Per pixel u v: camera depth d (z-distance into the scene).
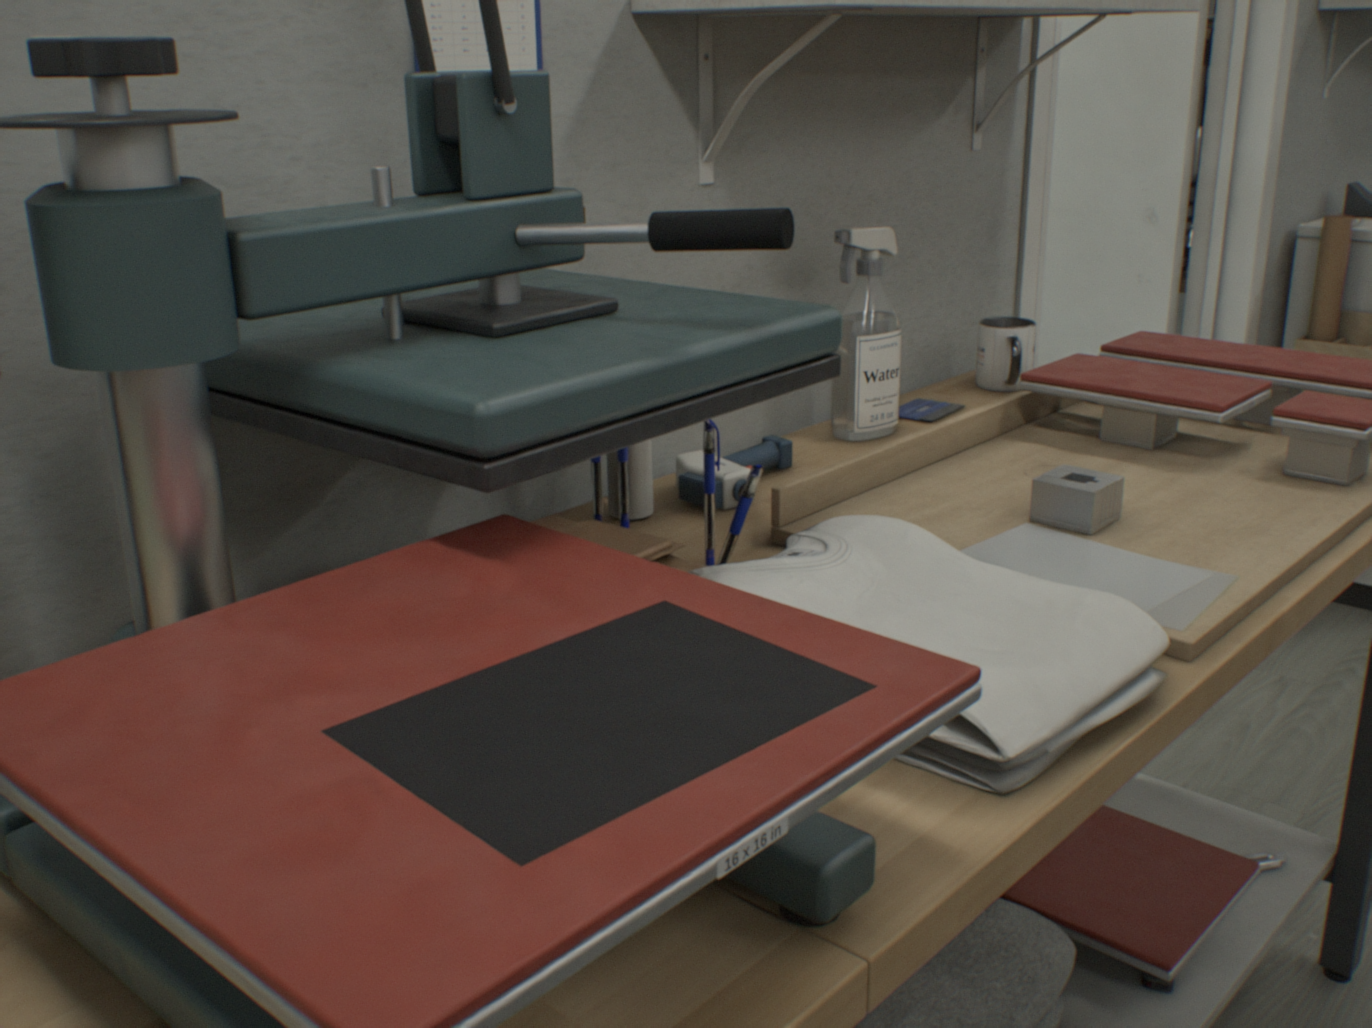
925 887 0.817
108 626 1.143
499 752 0.660
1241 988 1.923
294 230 0.906
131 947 0.698
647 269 1.542
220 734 0.682
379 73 1.228
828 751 0.657
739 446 1.736
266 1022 0.638
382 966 0.508
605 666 0.750
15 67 0.998
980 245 2.079
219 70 1.115
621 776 0.636
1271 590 1.228
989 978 1.451
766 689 0.720
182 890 0.555
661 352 0.978
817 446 1.712
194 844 0.588
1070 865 1.735
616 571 0.886
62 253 0.810
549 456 0.901
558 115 1.396
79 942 0.747
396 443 0.915
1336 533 1.349
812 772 0.639
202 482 0.897
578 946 0.533
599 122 1.440
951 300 2.049
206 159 1.122
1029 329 1.937
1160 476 1.517
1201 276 3.011
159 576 0.899
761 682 0.728
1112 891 1.680
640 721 0.688
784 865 0.766
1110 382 1.607
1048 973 1.469
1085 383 1.607
